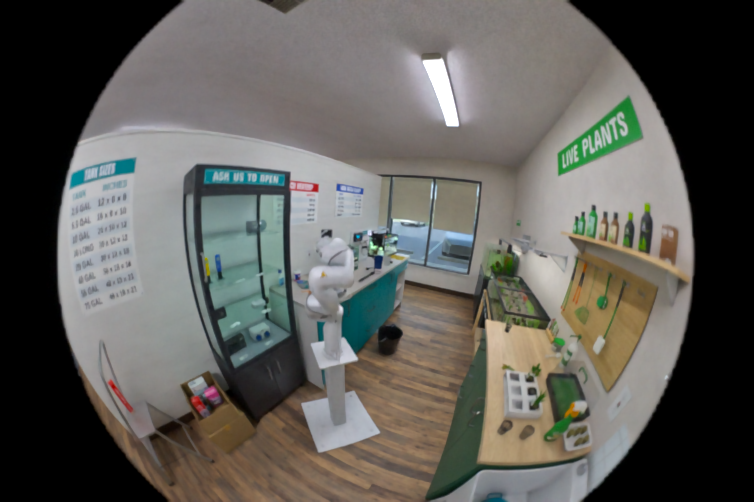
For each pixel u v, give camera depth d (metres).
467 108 1.467
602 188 0.563
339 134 2.702
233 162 1.045
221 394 0.925
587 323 0.622
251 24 0.370
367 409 1.382
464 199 3.528
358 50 0.837
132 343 0.437
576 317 0.761
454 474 0.463
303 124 2.227
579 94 0.485
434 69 0.924
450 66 0.897
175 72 0.398
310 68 1.017
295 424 1.115
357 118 2.091
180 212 0.783
